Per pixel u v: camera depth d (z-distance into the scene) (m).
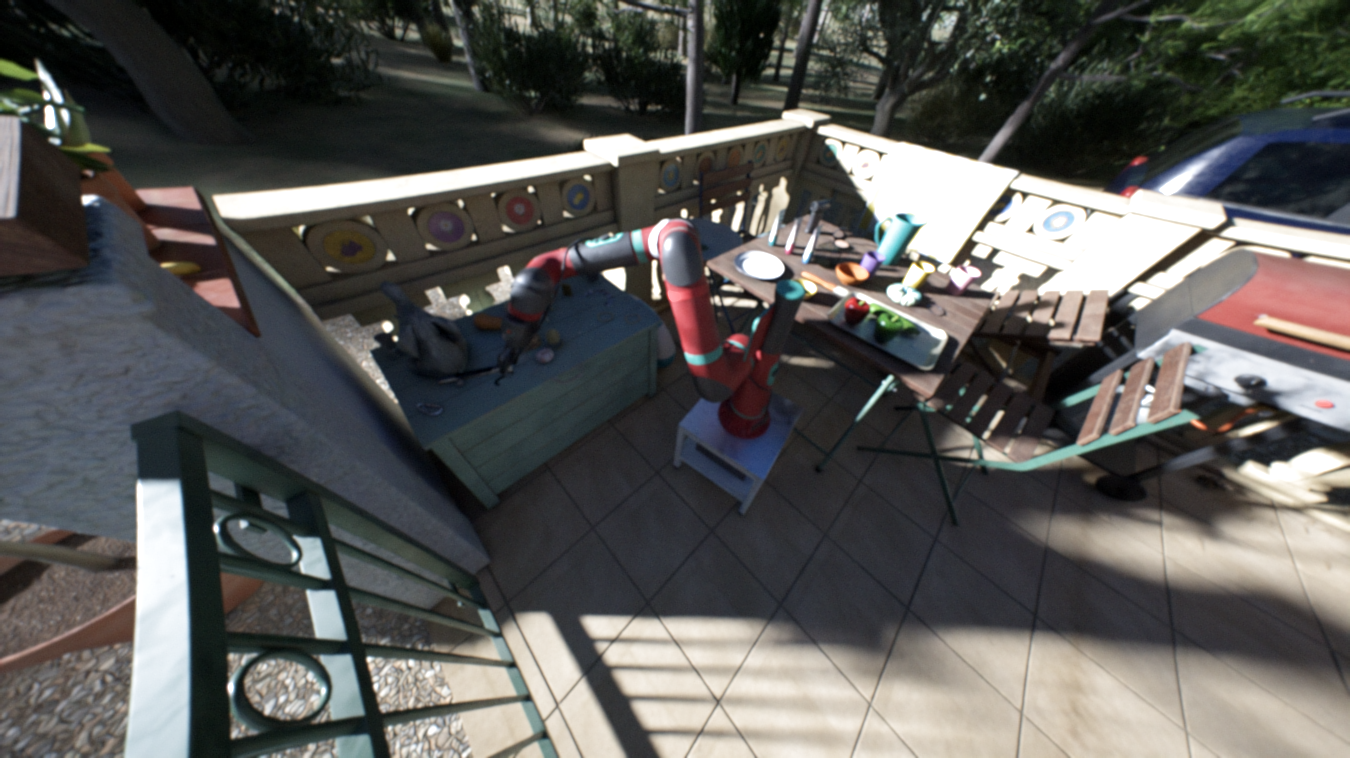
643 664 1.081
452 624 0.790
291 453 0.582
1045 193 1.724
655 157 1.519
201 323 0.502
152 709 0.281
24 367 0.388
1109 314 3.234
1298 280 1.178
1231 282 1.246
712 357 0.916
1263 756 1.142
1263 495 1.768
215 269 0.706
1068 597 1.348
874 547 1.390
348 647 0.444
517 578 1.202
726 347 1.049
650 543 1.316
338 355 1.135
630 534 1.331
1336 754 1.175
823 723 1.037
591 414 1.492
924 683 1.125
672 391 1.841
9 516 0.443
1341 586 1.517
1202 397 1.611
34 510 0.450
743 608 1.204
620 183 1.487
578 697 1.021
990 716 1.095
